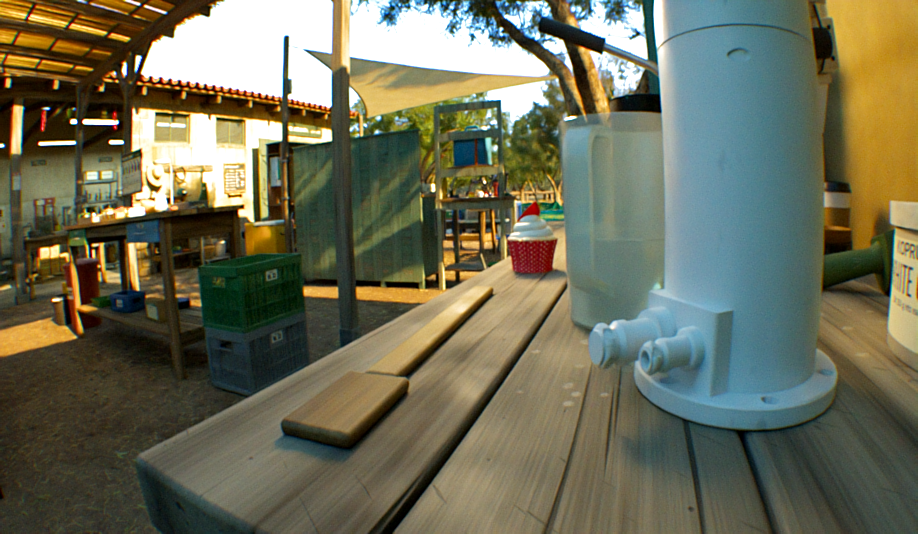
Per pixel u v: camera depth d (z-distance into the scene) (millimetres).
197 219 2504
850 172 618
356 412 207
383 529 140
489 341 333
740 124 174
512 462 176
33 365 2229
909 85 380
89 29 3232
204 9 3521
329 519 140
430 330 338
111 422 1711
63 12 2711
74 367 2329
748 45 166
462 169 4625
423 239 4891
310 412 205
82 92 4146
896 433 128
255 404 228
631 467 162
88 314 3091
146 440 1621
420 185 4810
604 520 134
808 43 164
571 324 364
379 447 190
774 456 147
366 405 214
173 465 159
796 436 156
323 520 139
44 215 7550
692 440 174
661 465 160
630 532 126
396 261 4990
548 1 3430
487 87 8226
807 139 166
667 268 227
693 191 198
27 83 4075
